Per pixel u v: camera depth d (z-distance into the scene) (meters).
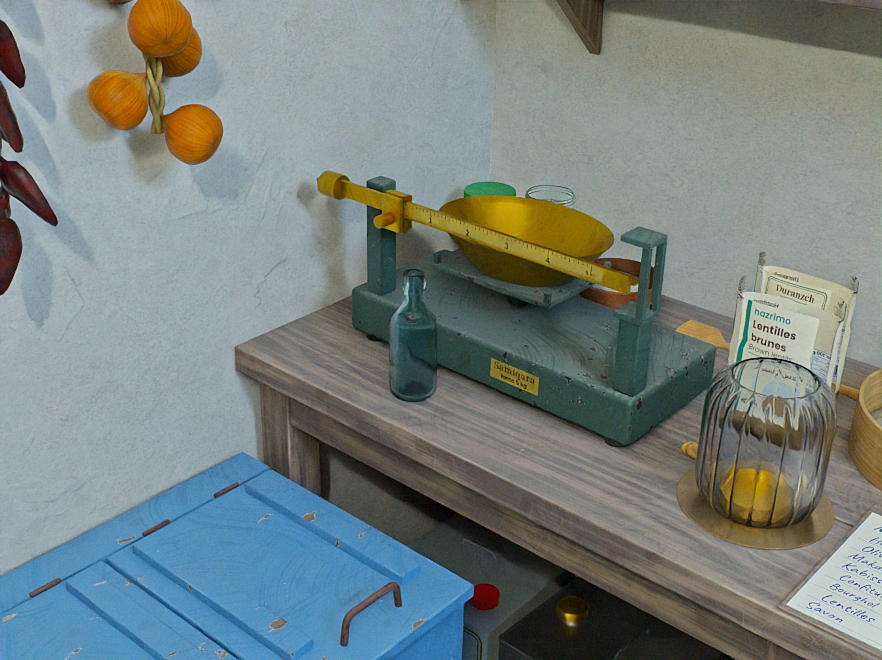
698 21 1.596
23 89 1.255
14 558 1.440
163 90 1.393
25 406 1.383
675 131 1.677
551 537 1.351
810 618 1.114
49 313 1.368
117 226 1.403
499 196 1.618
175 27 1.197
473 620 1.750
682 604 1.249
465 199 1.608
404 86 1.713
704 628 1.239
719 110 1.619
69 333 1.398
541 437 1.407
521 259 1.440
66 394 1.423
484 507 1.413
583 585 1.809
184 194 1.465
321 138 1.617
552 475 1.334
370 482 1.953
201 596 1.364
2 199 1.187
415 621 1.345
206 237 1.515
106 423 1.484
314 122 1.598
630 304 1.330
